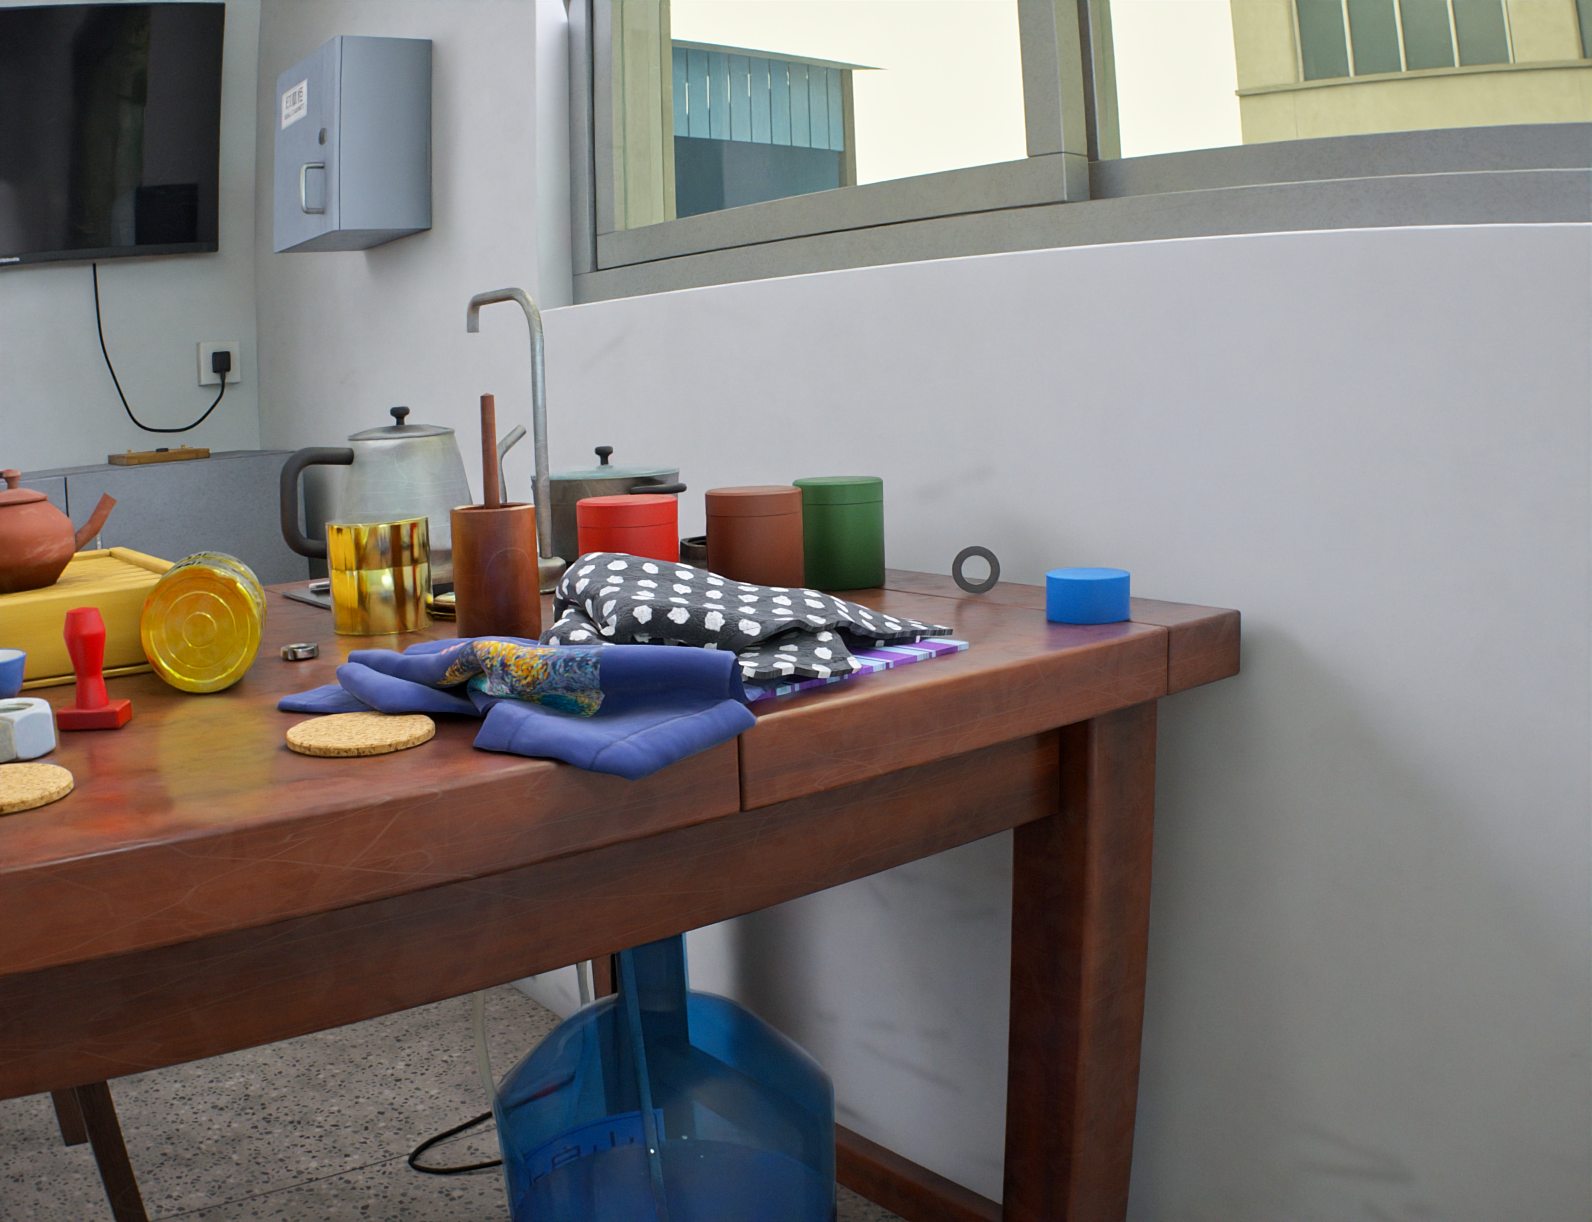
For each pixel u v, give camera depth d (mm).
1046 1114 1064
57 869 521
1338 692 994
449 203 1984
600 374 1711
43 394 2447
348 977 686
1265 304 1002
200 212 2546
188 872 560
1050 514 1195
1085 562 1172
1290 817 1037
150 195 2473
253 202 2684
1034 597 1122
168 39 2441
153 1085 1725
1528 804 874
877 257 1389
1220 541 1063
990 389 1230
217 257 2650
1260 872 1064
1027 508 1215
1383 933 977
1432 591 923
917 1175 1254
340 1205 1466
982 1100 1339
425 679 769
